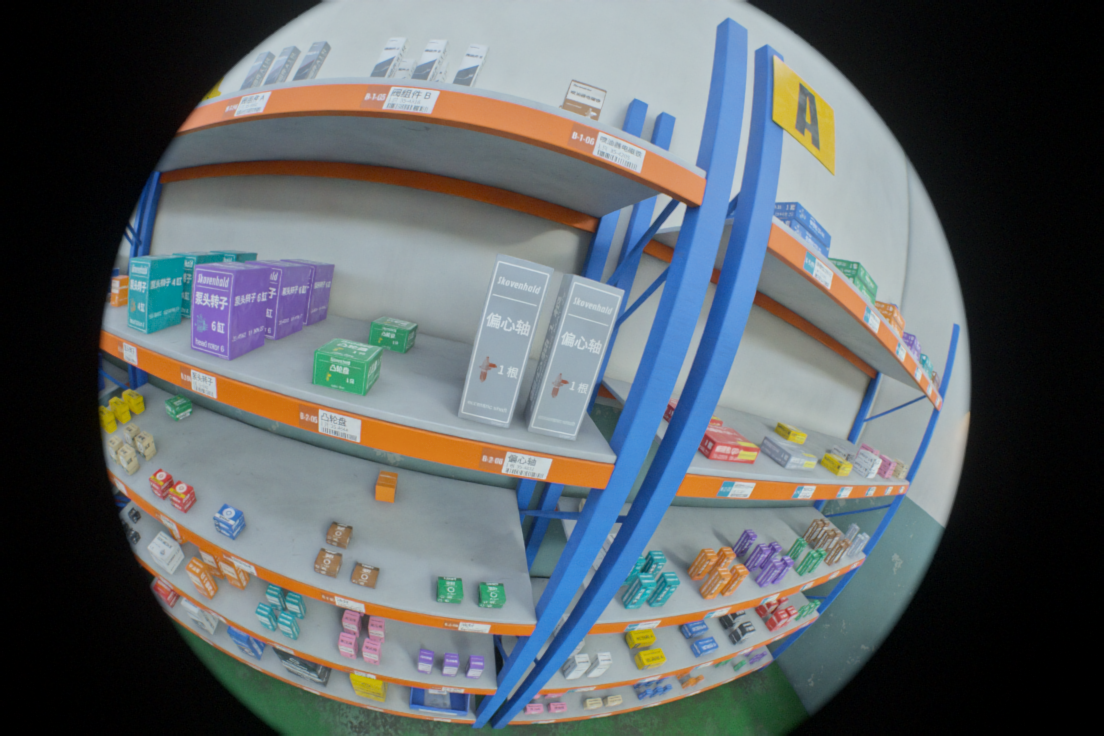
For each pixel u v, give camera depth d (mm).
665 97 659
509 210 728
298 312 522
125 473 344
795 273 513
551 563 1092
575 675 702
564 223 728
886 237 873
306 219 655
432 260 742
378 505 714
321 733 521
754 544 907
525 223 743
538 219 743
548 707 843
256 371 348
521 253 765
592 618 549
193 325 315
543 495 955
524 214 735
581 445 436
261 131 351
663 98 660
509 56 584
